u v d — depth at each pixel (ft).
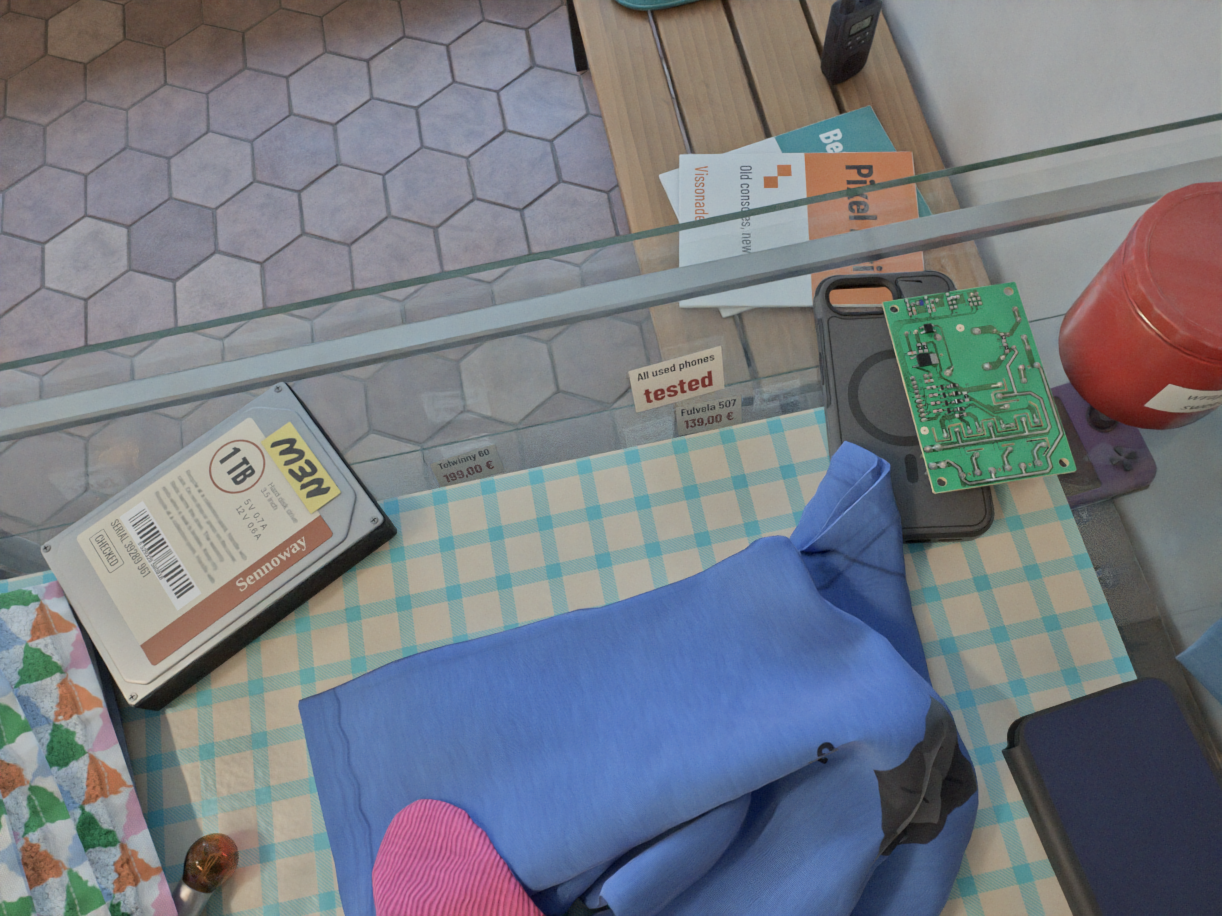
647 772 1.329
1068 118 2.975
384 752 1.451
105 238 5.620
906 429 1.594
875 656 1.392
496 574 1.582
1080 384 1.624
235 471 1.575
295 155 5.764
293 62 6.019
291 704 1.524
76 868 1.332
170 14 6.213
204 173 5.750
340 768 1.464
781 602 1.437
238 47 6.085
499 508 1.622
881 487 1.497
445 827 1.377
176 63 6.064
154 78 6.031
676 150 3.810
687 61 3.965
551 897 1.343
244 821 1.465
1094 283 1.553
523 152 5.686
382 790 1.442
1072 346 1.615
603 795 1.328
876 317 1.670
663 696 1.450
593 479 1.632
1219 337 1.349
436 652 1.498
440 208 5.576
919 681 1.366
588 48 4.017
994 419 1.527
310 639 1.559
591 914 1.396
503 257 5.437
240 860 1.445
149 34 6.161
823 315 1.677
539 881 1.312
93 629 1.501
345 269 5.462
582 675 1.493
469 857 1.340
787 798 1.379
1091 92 2.826
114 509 1.564
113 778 1.420
